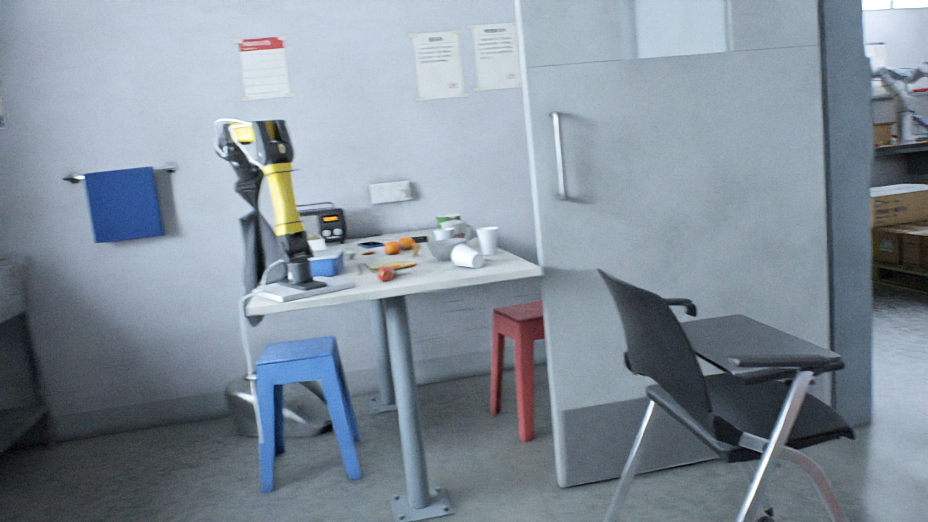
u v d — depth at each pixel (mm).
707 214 2217
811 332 2336
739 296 2273
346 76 3199
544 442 2632
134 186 2995
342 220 3085
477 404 3101
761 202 2244
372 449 2730
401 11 3213
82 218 3044
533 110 2081
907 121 6434
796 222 2274
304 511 2285
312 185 3228
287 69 3143
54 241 3032
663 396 1667
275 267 2249
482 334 3480
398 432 2874
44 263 3034
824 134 2305
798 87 2216
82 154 3012
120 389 3164
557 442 2236
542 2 2045
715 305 2262
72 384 3118
